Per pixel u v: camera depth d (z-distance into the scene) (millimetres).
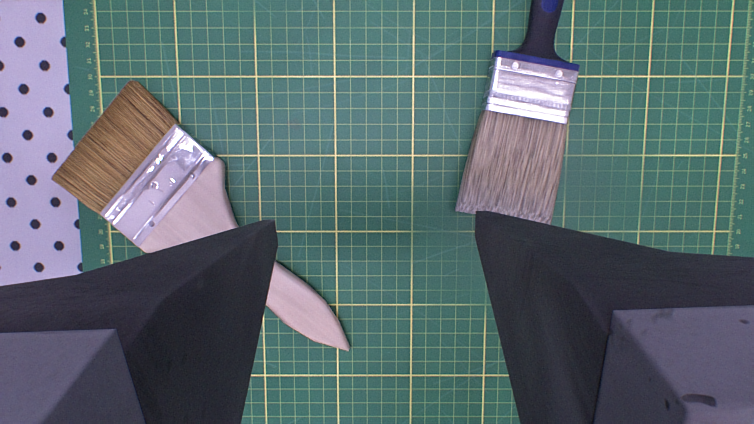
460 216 326
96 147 312
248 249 84
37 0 313
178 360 55
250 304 84
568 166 322
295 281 320
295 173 323
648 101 317
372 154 322
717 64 314
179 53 314
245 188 324
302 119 319
